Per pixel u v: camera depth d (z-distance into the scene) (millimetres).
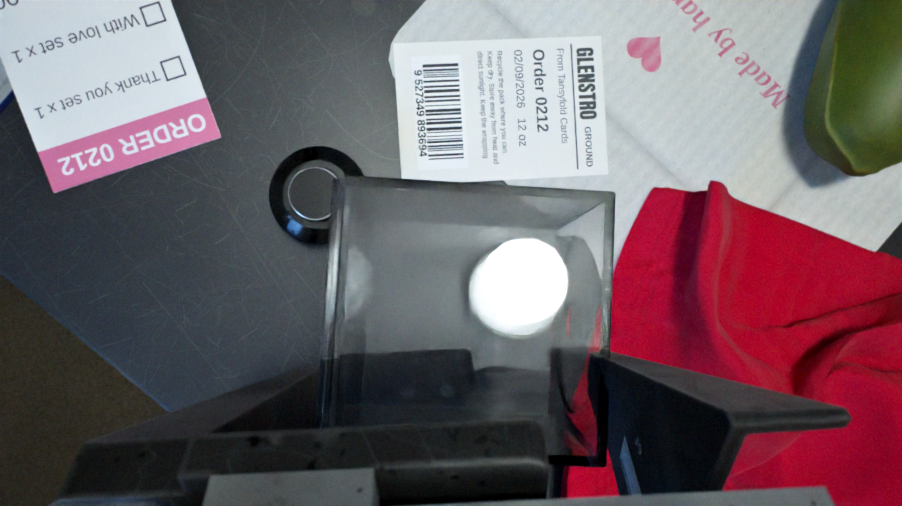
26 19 327
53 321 1043
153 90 334
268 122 341
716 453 104
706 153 358
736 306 362
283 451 91
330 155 320
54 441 1049
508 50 347
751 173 360
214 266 341
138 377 339
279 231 343
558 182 352
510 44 347
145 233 337
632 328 358
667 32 354
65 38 329
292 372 178
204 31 337
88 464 96
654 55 354
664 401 129
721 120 358
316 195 308
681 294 351
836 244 363
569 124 351
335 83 343
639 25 353
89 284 336
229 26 338
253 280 343
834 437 341
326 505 85
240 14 338
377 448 91
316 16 342
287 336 345
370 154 346
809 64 361
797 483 343
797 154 362
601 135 352
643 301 355
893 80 305
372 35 344
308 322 346
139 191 337
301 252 344
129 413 1057
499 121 347
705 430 108
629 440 157
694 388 123
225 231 341
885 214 368
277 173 319
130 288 338
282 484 87
